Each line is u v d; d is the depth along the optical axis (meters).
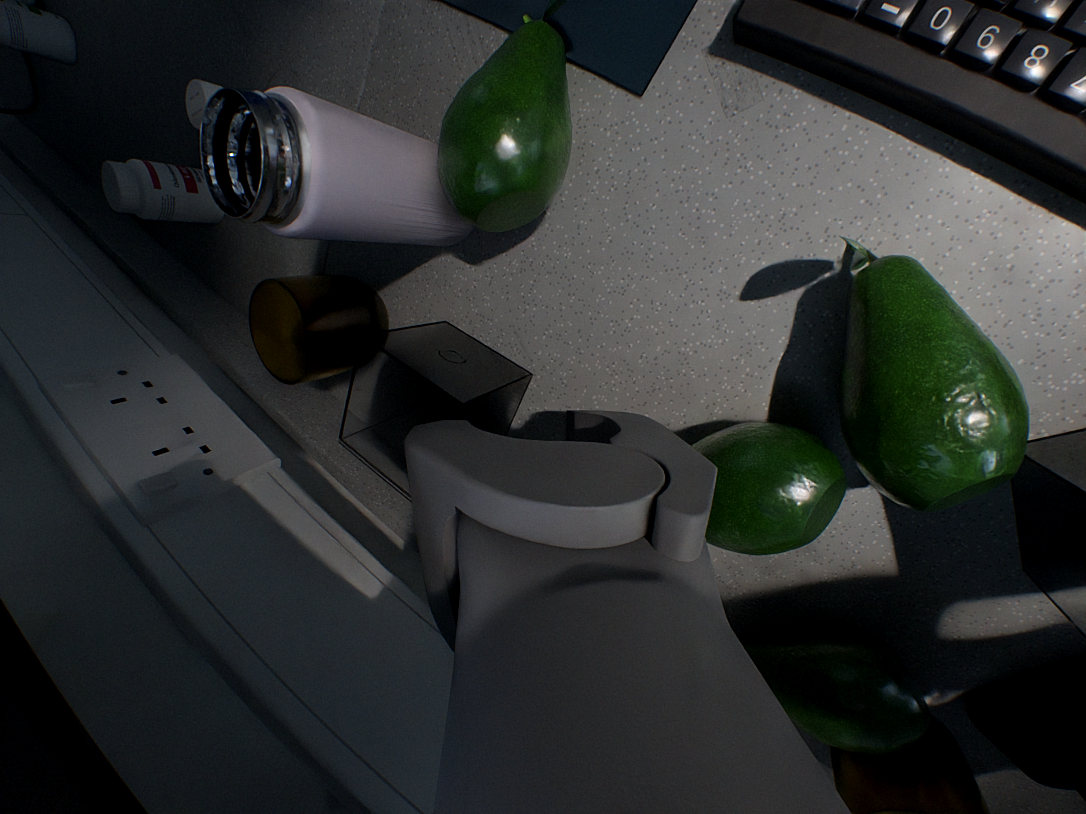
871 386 0.150
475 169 0.172
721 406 0.231
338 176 0.155
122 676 0.170
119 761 0.148
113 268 0.402
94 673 0.165
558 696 0.051
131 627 0.186
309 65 0.267
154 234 0.452
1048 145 0.121
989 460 0.125
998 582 0.191
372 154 0.166
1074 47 0.110
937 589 0.207
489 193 0.179
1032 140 0.122
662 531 0.084
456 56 0.221
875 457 0.153
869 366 0.151
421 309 0.301
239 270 0.391
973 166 0.143
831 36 0.138
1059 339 0.149
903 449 0.141
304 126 0.140
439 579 0.129
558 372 0.270
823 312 0.191
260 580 0.201
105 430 0.210
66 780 0.060
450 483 0.104
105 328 0.278
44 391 0.210
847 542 0.223
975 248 0.153
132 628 0.186
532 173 0.177
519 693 0.055
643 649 0.057
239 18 0.279
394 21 0.229
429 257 0.282
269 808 0.160
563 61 0.183
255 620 0.185
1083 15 0.104
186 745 0.163
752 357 0.214
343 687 0.181
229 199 0.157
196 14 0.298
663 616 0.064
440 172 0.186
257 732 0.180
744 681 0.055
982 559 0.191
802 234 0.183
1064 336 0.148
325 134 0.144
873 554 0.218
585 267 0.238
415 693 0.194
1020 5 0.110
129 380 0.244
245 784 0.162
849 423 0.164
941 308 0.135
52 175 0.461
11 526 0.190
